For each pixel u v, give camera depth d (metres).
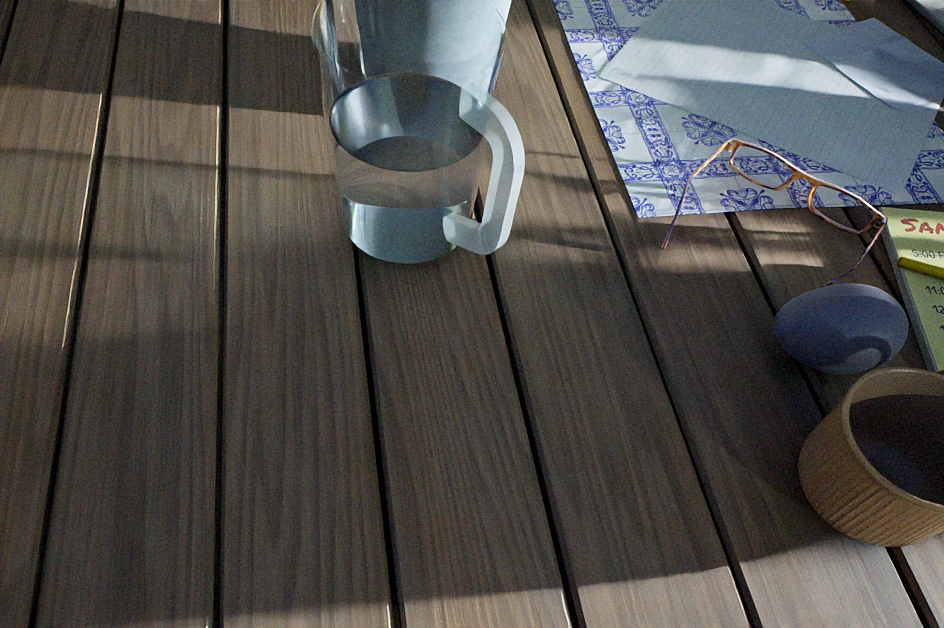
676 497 0.424
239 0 0.674
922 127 0.611
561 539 0.410
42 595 0.381
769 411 0.458
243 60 0.627
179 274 0.499
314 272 0.504
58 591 0.382
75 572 0.388
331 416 0.444
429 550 0.402
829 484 0.386
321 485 0.420
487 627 0.381
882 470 0.429
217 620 0.393
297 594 0.386
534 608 0.387
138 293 0.489
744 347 0.484
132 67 0.616
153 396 0.447
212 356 0.465
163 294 0.489
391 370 0.464
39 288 0.488
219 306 0.495
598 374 0.468
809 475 0.401
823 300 0.439
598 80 0.630
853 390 0.379
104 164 0.553
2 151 0.556
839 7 0.704
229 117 0.587
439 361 0.469
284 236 0.521
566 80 0.629
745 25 0.680
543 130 0.593
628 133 0.594
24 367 0.455
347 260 0.511
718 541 0.411
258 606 0.382
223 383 0.457
